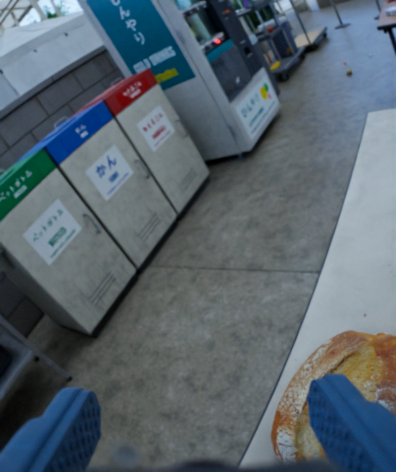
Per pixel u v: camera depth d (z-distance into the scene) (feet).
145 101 6.832
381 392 0.760
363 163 2.054
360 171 2.011
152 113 6.976
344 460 0.231
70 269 5.626
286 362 1.354
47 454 0.210
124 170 6.466
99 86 8.775
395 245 1.479
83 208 5.819
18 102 7.053
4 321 4.733
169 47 7.013
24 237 5.024
